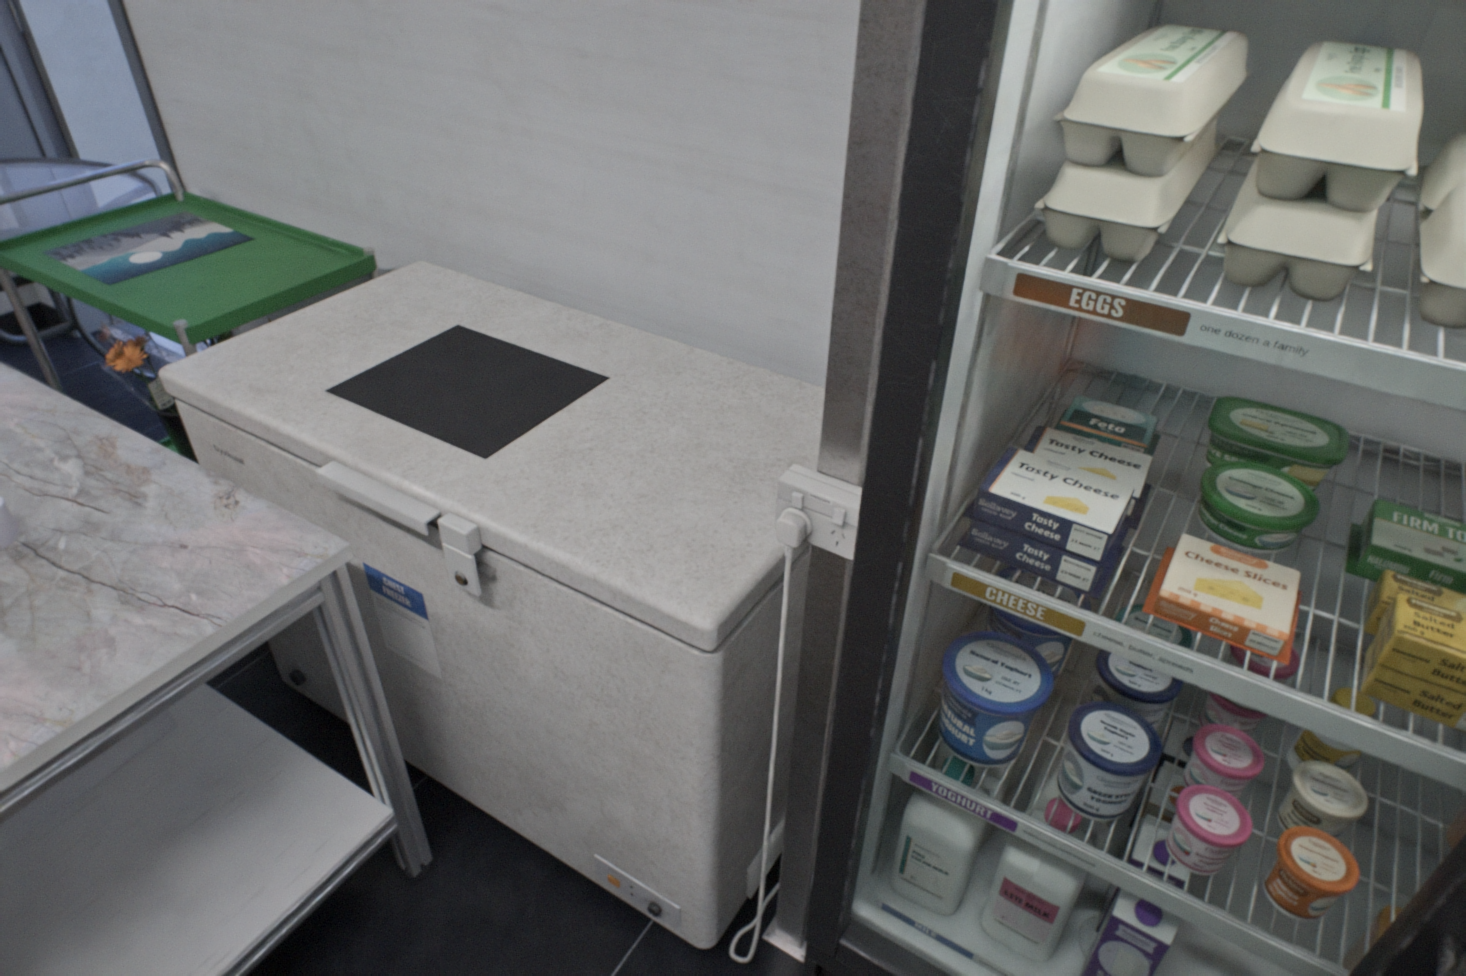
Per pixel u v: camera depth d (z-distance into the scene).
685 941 1.718
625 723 1.404
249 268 2.134
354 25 1.980
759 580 1.255
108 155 3.455
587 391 1.628
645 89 1.671
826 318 1.705
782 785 1.688
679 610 1.193
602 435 1.519
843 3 1.408
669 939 1.720
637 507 1.364
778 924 1.699
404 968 1.667
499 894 1.785
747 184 1.655
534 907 1.765
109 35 3.367
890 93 0.835
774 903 1.781
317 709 2.140
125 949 1.449
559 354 1.742
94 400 3.220
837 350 1.004
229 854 1.584
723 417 1.572
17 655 1.161
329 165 2.257
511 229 2.030
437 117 1.983
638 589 1.223
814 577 1.197
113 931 1.472
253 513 1.402
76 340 3.573
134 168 2.430
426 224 2.173
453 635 1.565
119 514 1.394
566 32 1.701
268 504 1.421
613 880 1.689
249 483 1.702
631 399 1.614
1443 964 0.751
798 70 1.499
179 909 1.503
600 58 1.689
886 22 0.806
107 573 1.287
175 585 1.270
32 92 3.206
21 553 1.318
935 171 0.683
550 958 1.687
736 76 1.562
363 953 1.688
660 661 1.271
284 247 2.239
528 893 1.788
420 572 1.517
